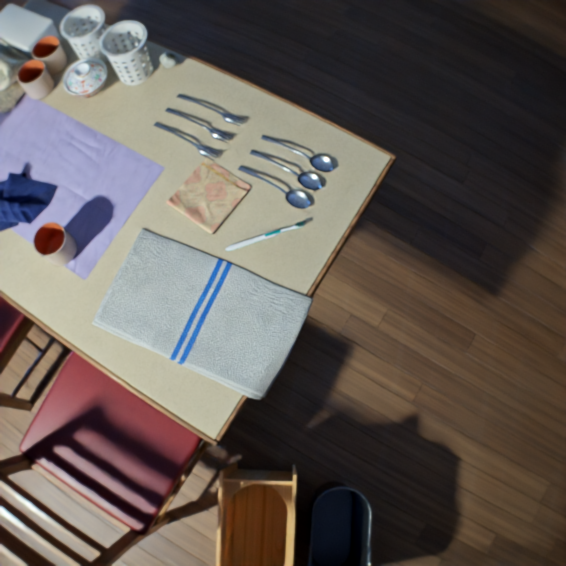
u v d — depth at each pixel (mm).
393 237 1989
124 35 1230
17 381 1868
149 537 1728
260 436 1816
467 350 1880
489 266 1957
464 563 1686
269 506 1718
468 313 1913
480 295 1929
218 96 1284
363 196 1211
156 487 1334
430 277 1949
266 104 1276
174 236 1193
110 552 1156
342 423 1823
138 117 1274
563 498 1732
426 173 2054
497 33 2241
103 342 1135
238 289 1155
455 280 1945
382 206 2020
